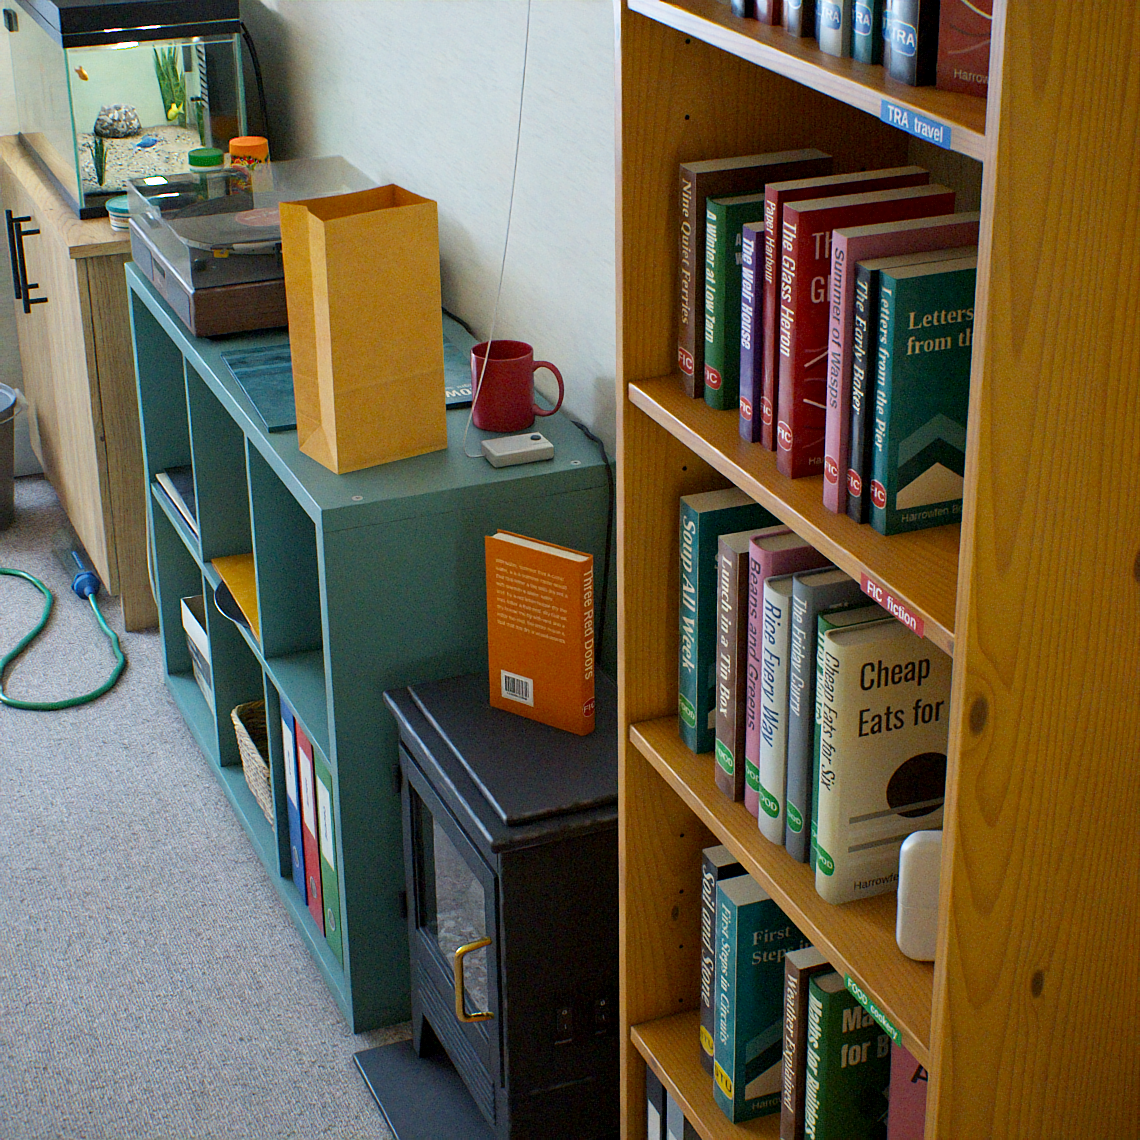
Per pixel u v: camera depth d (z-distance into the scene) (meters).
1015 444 1.489
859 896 1.890
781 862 1.945
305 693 3.087
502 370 2.909
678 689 2.181
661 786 2.217
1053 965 1.682
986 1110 1.713
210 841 3.477
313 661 3.173
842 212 1.743
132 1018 3.067
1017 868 1.631
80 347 3.955
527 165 3.035
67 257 3.923
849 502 1.743
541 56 2.922
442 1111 2.860
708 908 2.166
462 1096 2.887
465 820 2.574
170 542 3.829
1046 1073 1.722
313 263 2.751
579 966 2.568
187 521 3.614
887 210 1.757
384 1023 3.040
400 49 3.459
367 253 2.743
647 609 2.133
